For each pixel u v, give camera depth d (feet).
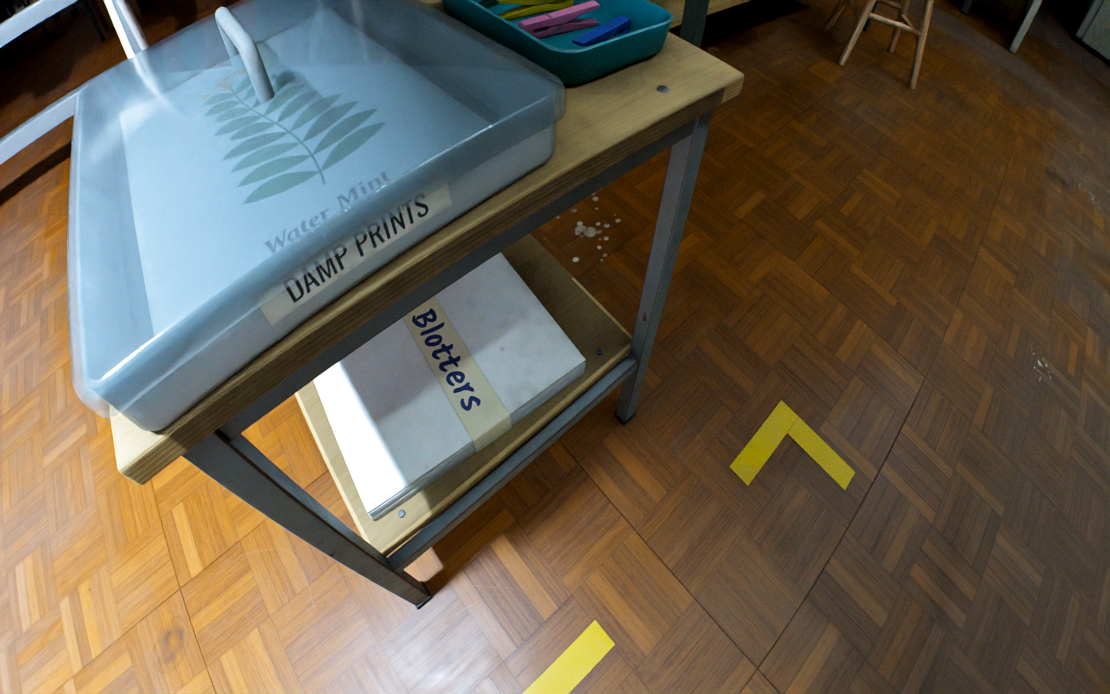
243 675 1.717
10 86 5.572
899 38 5.739
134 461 0.537
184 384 0.543
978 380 2.617
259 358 0.629
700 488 2.276
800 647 1.858
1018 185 3.916
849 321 2.852
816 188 3.577
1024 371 2.656
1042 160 4.291
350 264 0.657
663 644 1.890
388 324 0.839
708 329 2.794
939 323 2.865
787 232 3.274
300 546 2.059
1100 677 1.569
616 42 0.983
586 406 1.891
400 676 1.789
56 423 2.289
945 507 2.176
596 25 1.185
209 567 1.958
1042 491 2.183
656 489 2.274
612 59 1.017
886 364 2.678
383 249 0.690
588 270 3.021
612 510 2.217
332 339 0.701
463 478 1.677
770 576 2.037
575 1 1.283
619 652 1.874
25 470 2.095
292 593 1.938
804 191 3.545
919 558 2.039
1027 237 3.457
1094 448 2.313
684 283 2.982
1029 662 1.689
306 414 1.788
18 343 2.607
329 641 1.841
